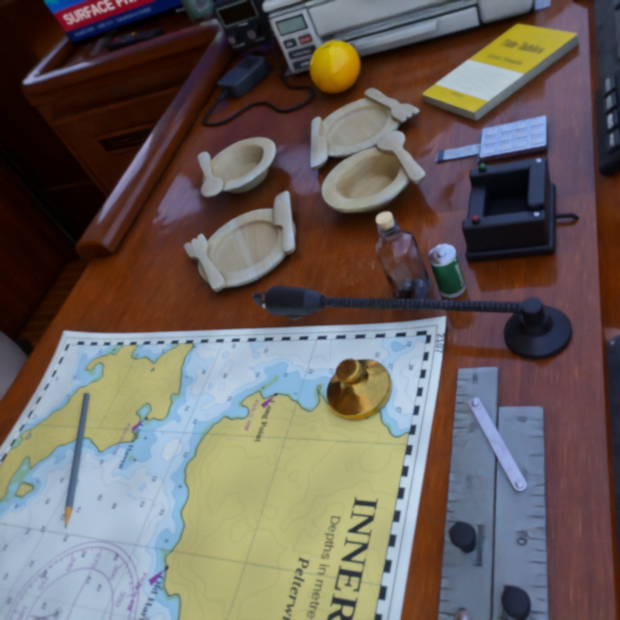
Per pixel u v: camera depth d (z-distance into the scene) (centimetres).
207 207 88.6
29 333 255.6
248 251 76.7
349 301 59.3
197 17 141.3
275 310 62.8
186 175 97.5
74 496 61.6
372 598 44.1
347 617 43.9
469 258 61.3
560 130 69.9
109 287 84.6
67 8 158.8
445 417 51.5
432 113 82.2
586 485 43.6
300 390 59.4
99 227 90.6
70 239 277.1
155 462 60.5
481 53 84.9
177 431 62.0
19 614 54.8
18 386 77.6
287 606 46.1
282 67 110.4
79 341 78.1
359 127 86.0
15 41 204.3
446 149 75.8
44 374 76.8
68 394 72.6
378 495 49.1
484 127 75.7
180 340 71.3
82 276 89.3
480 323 56.4
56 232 270.3
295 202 80.8
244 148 90.1
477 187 63.6
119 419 66.5
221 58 118.4
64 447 66.9
